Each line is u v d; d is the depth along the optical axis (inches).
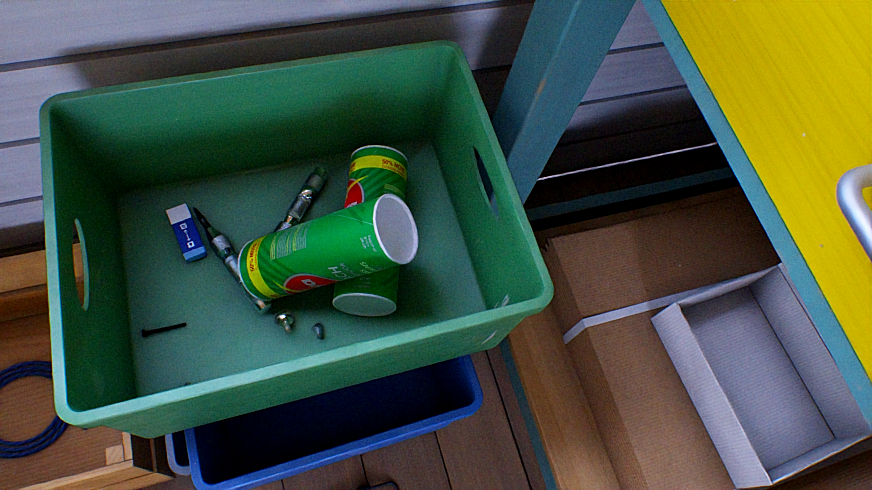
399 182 27.29
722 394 28.69
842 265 12.63
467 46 30.40
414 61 25.57
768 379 32.23
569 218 40.64
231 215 27.88
